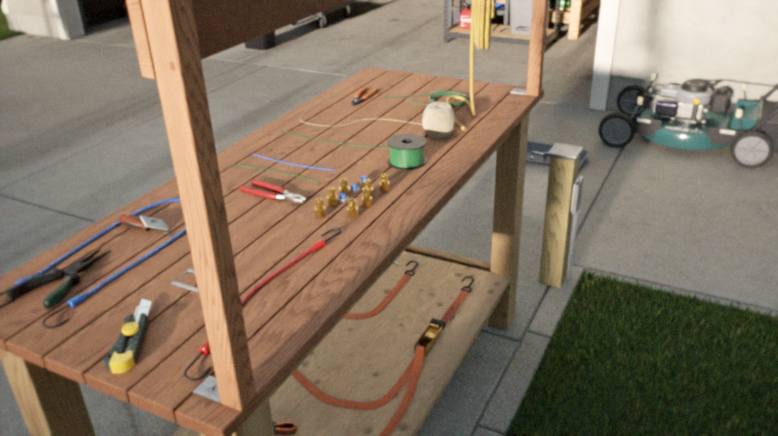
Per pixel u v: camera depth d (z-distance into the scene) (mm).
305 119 2021
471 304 2280
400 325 2193
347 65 5517
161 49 748
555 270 2727
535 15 2030
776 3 3787
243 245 1403
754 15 3865
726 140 3704
